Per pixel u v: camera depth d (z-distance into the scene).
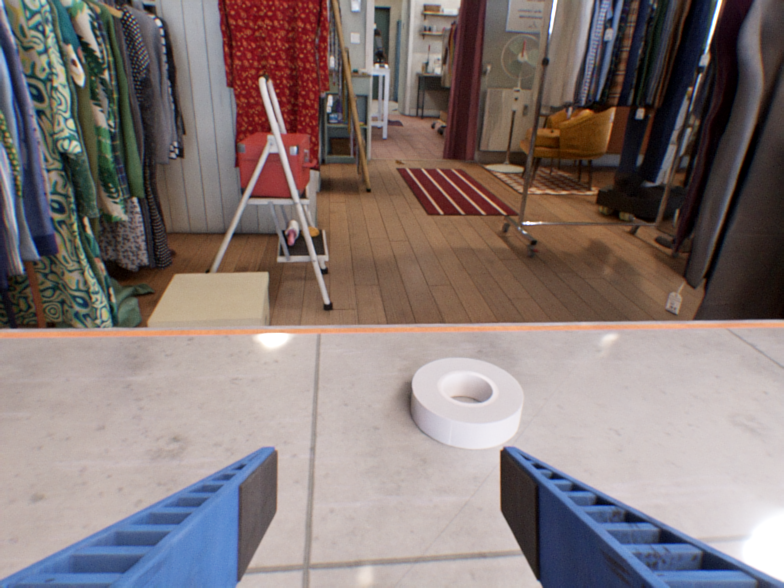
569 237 3.097
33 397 0.328
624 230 3.287
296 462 0.286
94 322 1.555
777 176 0.978
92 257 1.503
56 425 0.305
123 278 2.252
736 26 1.021
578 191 4.258
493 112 5.034
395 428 0.316
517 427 0.319
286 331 0.423
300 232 2.232
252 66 2.259
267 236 2.862
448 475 0.282
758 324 0.475
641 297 2.318
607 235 3.173
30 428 0.301
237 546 0.119
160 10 2.388
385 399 0.343
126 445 0.292
